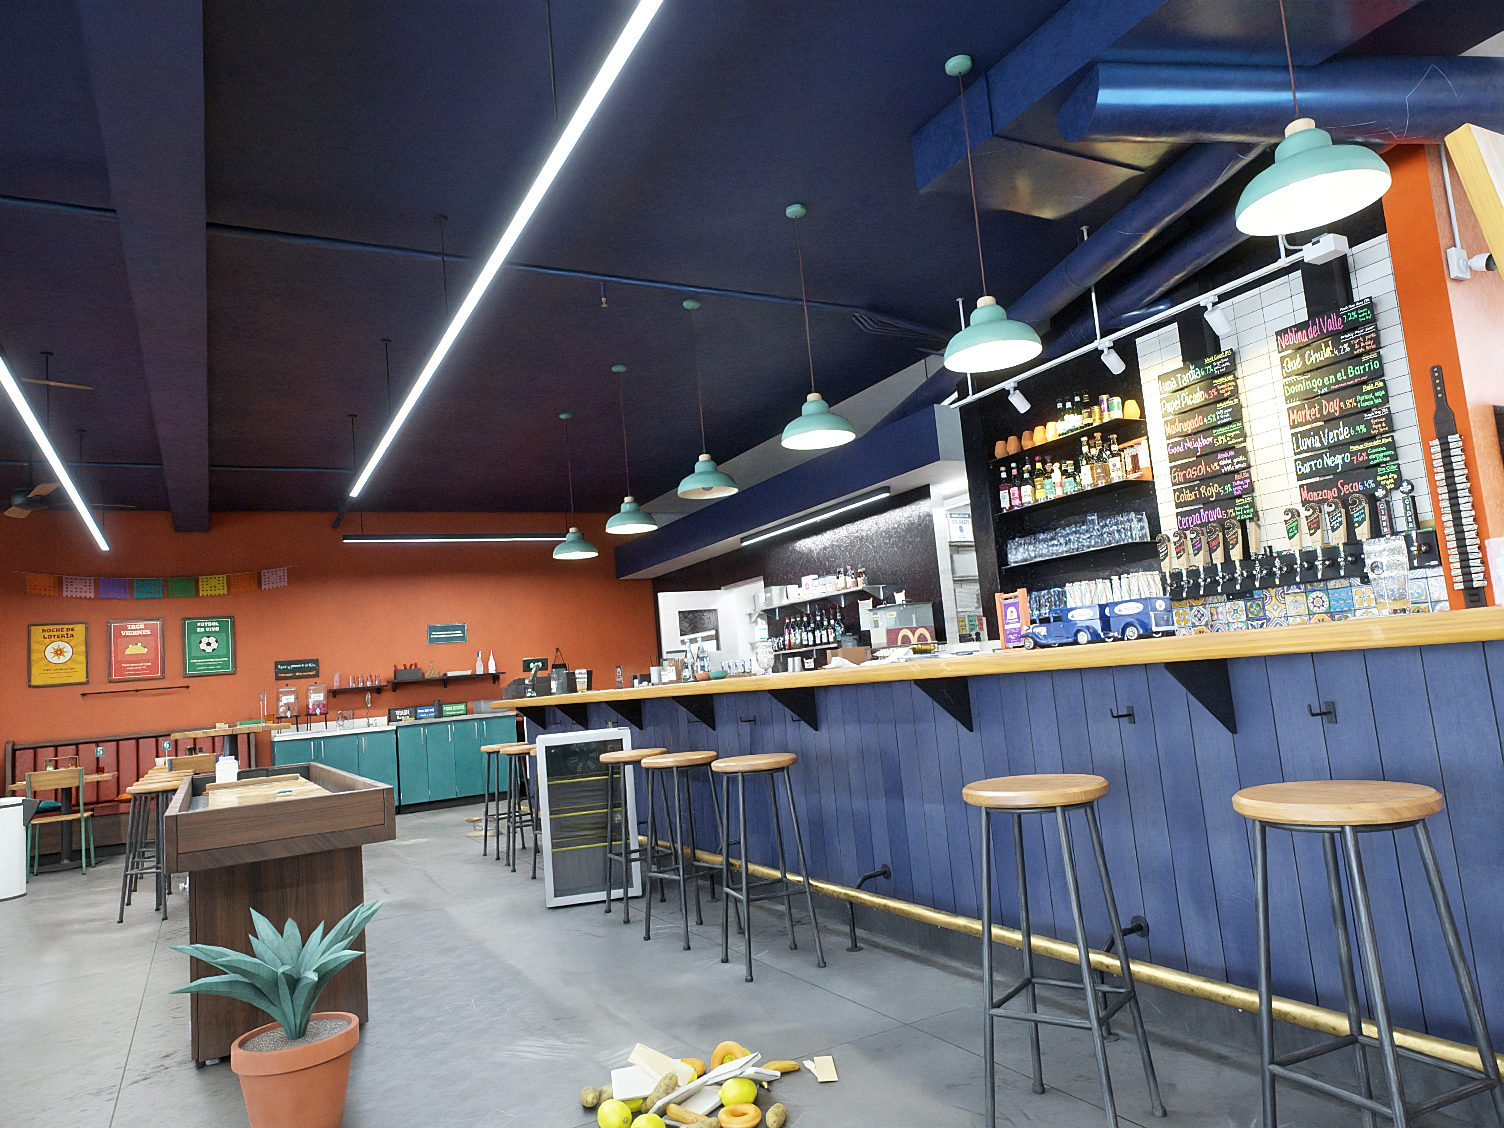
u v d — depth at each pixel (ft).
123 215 12.818
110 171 11.807
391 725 35.036
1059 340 20.069
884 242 17.280
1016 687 10.671
